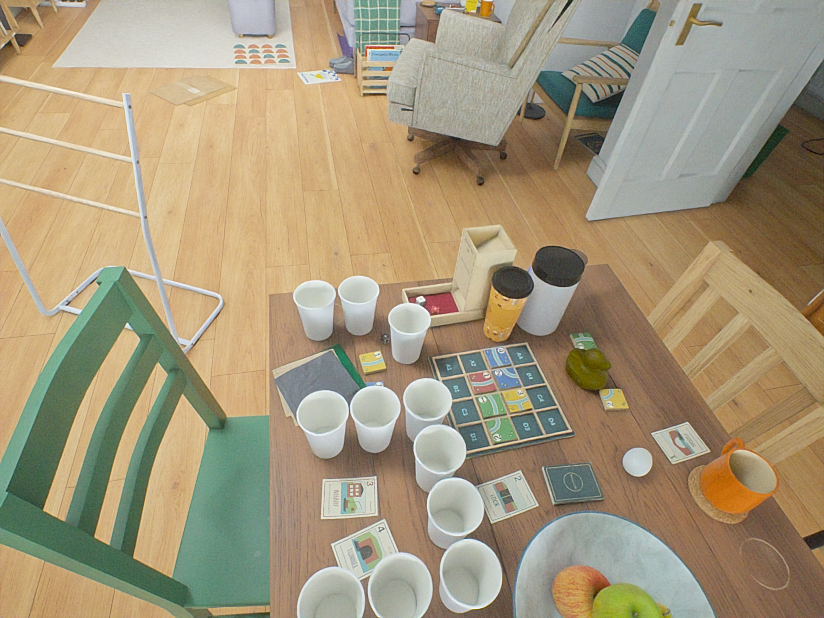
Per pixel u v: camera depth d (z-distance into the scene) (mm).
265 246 2223
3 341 1744
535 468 798
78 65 3345
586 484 777
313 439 715
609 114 2779
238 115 3066
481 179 2700
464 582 664
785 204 2886
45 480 577
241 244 2218
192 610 922
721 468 736
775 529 762
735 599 687
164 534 1350
